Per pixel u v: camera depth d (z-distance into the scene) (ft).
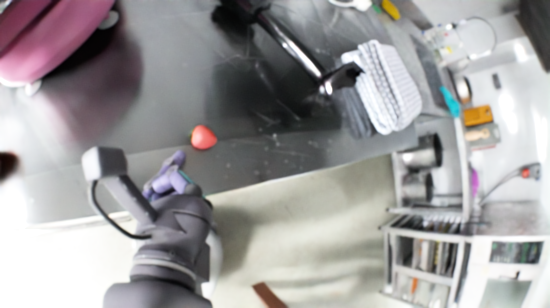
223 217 3.467
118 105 0.551
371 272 5.255
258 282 3.623
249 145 0.775
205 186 0.683
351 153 1.037
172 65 0.652
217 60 0.740
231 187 0.727
